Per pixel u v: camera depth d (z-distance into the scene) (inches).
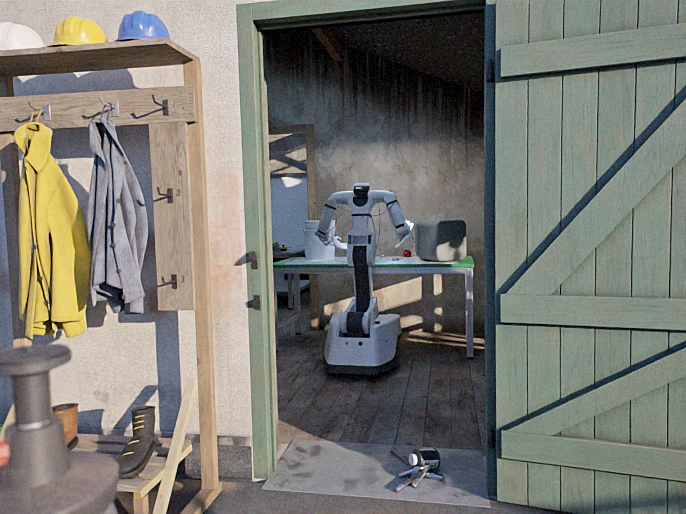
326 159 213.64
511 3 80.78
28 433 20.28
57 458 20.89
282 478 97.17
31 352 20.87
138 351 100.21
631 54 75.39
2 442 20.44
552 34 79.32
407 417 124.64
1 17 100.02
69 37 81.89
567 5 78.41
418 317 211.64
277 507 87.94
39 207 86.59
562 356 82.33
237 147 93.50
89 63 86.81
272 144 344.06
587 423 81.97
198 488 94.77
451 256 176.28
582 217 79.04
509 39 81.24
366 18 90.11
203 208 87.64
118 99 87.95
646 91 76.09
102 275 85.42
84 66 88.47
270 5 90.46
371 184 211.03
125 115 87.94
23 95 100.47
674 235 76.37
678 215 76.03
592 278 80.13
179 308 88.84
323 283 217.86
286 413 128.91
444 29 146.59
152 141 87.42
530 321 82.39
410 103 205.81
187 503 89.99
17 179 94.51
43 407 20.82
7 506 19.34
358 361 151.16
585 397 80.87
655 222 76.97
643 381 78.22
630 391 78.87
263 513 86.32
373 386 147.29
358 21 100.95
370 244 161.57
